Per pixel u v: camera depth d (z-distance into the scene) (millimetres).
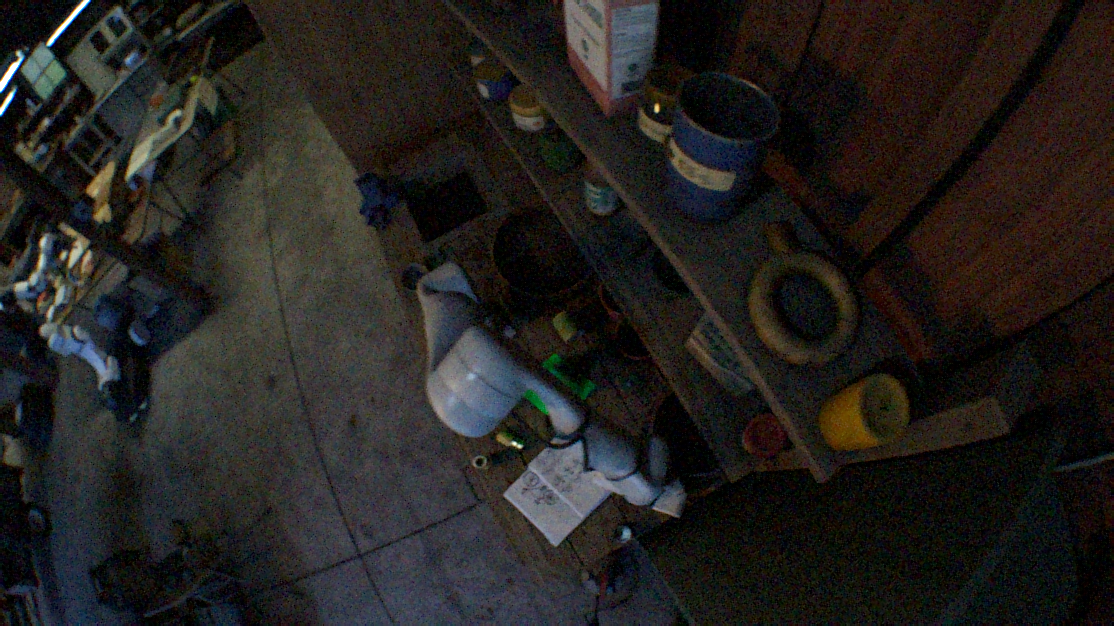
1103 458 147
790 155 536
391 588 1596
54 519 1680
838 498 486
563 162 846
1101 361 159
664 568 691
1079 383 192
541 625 1498
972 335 345
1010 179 230
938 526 243
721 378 661
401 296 1187
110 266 1632
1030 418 269
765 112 366
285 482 1821
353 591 1592
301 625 1511
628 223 814
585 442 486
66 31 1926
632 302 750
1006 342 296
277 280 2303
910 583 208
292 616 1530
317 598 1575
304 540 1698
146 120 2269
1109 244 132
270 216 2523
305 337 2130
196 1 3138
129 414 1932
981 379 239
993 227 272
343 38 989
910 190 293
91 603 1397
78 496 1786
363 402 1960
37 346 1212
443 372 428
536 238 1203
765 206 460
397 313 2130
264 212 2548
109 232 1451
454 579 1605
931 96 279
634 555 1591
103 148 3308
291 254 2366
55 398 2178
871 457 381
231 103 3106
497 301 1153
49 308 1606
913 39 260
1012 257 259
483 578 1601
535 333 1107
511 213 1185
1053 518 162
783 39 420
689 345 689
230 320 2233
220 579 1178
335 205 2474
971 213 295
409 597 1577
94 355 1767
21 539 1184
